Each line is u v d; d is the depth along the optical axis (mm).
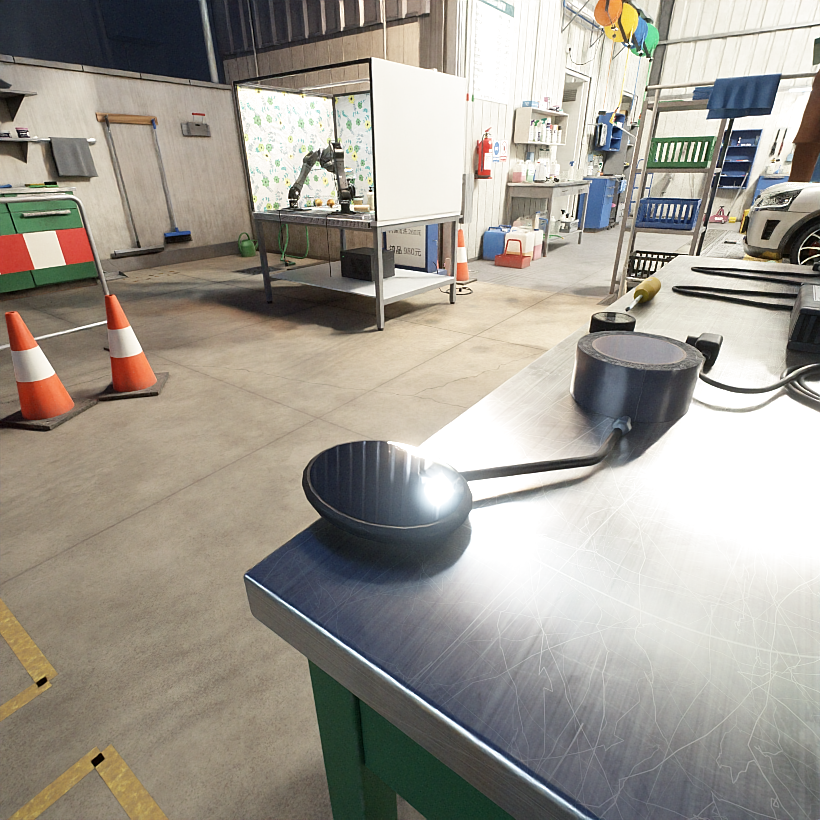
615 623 239
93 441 2091
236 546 1508
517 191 6064
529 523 306
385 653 225
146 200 5465
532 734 193
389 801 389
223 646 1194
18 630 1238
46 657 1170
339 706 306
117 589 1357
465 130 5084
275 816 881
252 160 3740
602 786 177
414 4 4252
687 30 9169
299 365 2872
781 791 175
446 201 3617
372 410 2339
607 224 8500
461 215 5094
